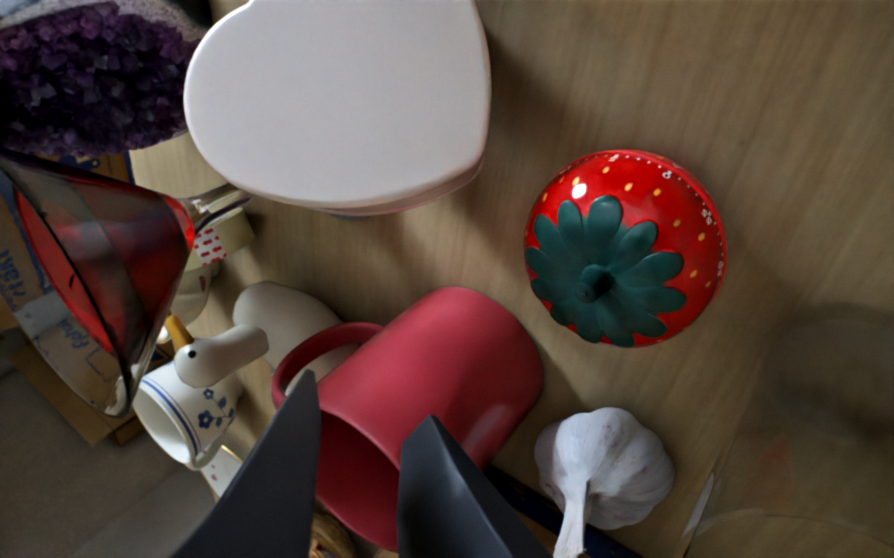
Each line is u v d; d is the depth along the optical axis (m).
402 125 0.165
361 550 0.515
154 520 1.862
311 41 0.163
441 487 0.095
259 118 0.165
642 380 0.252
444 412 0.229
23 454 1.971
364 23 0.163
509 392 0.257
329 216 0.320
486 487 0.093
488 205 0.255
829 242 0.183
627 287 0.160
